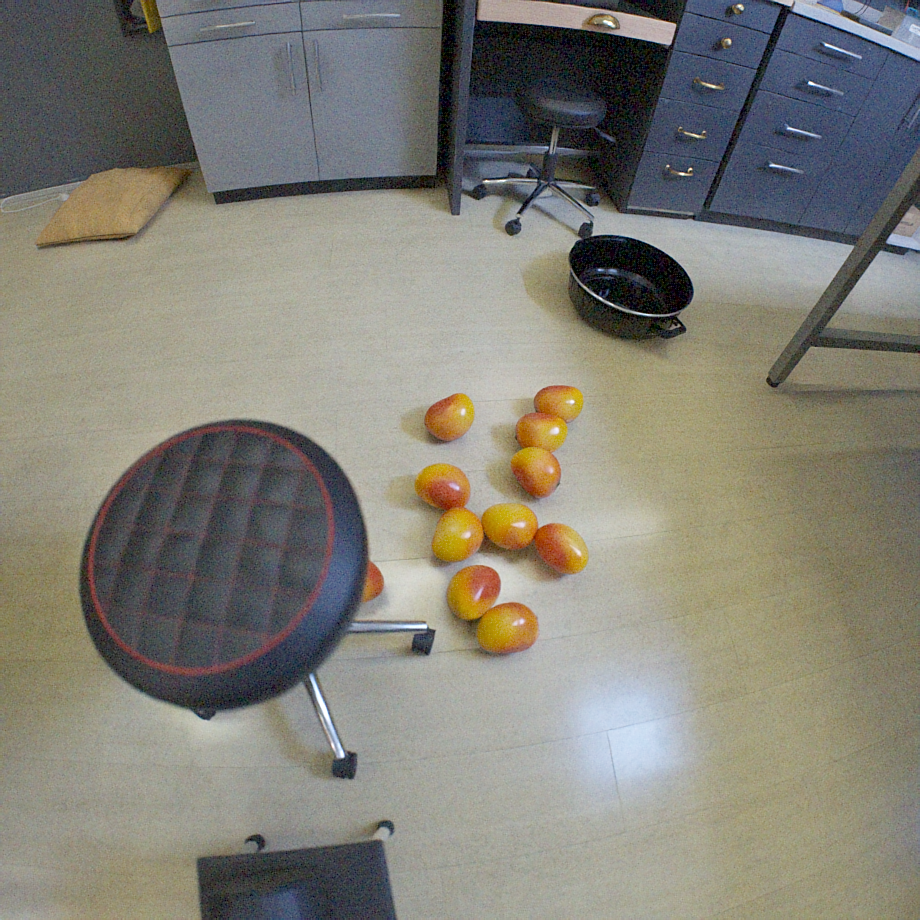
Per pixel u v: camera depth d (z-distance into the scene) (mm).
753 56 1225
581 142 2008
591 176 1962
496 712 852
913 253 2087
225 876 498
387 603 947
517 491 1105
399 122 1495
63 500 980
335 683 854
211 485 502
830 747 828
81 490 1000
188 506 486
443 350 1312
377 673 873
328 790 750
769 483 1174
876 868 691
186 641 414
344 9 1152
